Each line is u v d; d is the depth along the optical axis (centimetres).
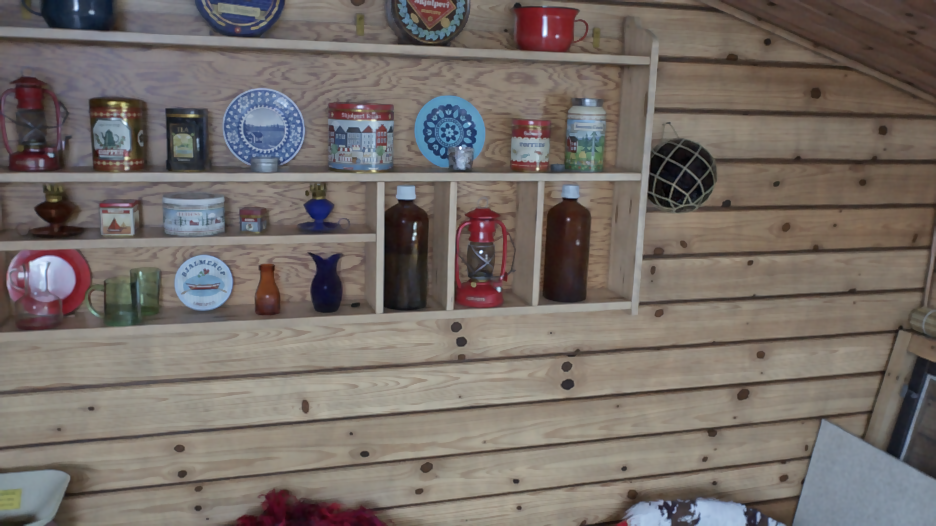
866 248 260.0
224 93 193.2
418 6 194.5
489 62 210.3
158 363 202.6
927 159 259.1
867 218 256.8
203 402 207.9
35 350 193.7
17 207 185.5
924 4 180.5
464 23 198.6
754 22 229.4
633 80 215.4
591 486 248.0
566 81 217.4
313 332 212.4
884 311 266.6
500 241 221.5
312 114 200.1
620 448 247.8
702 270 243.0
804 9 210.4
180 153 181.6
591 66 218.6
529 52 197.3
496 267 222.7
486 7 207.9
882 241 260.4
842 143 248.2
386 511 229.6
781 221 247.6
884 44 218.4
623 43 220.0
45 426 197.9
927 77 236.4
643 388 245.7
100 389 200.2
